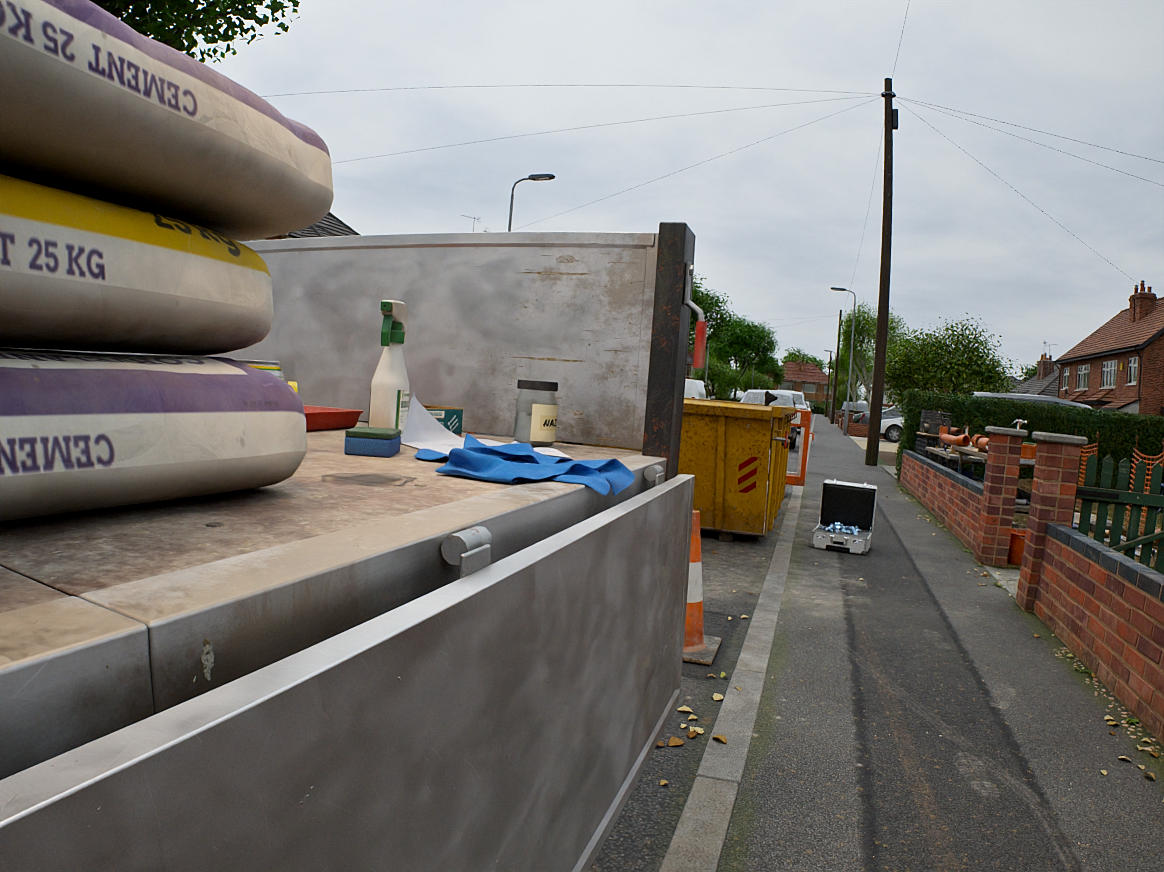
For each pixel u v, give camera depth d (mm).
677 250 1261
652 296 1355
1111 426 9880
